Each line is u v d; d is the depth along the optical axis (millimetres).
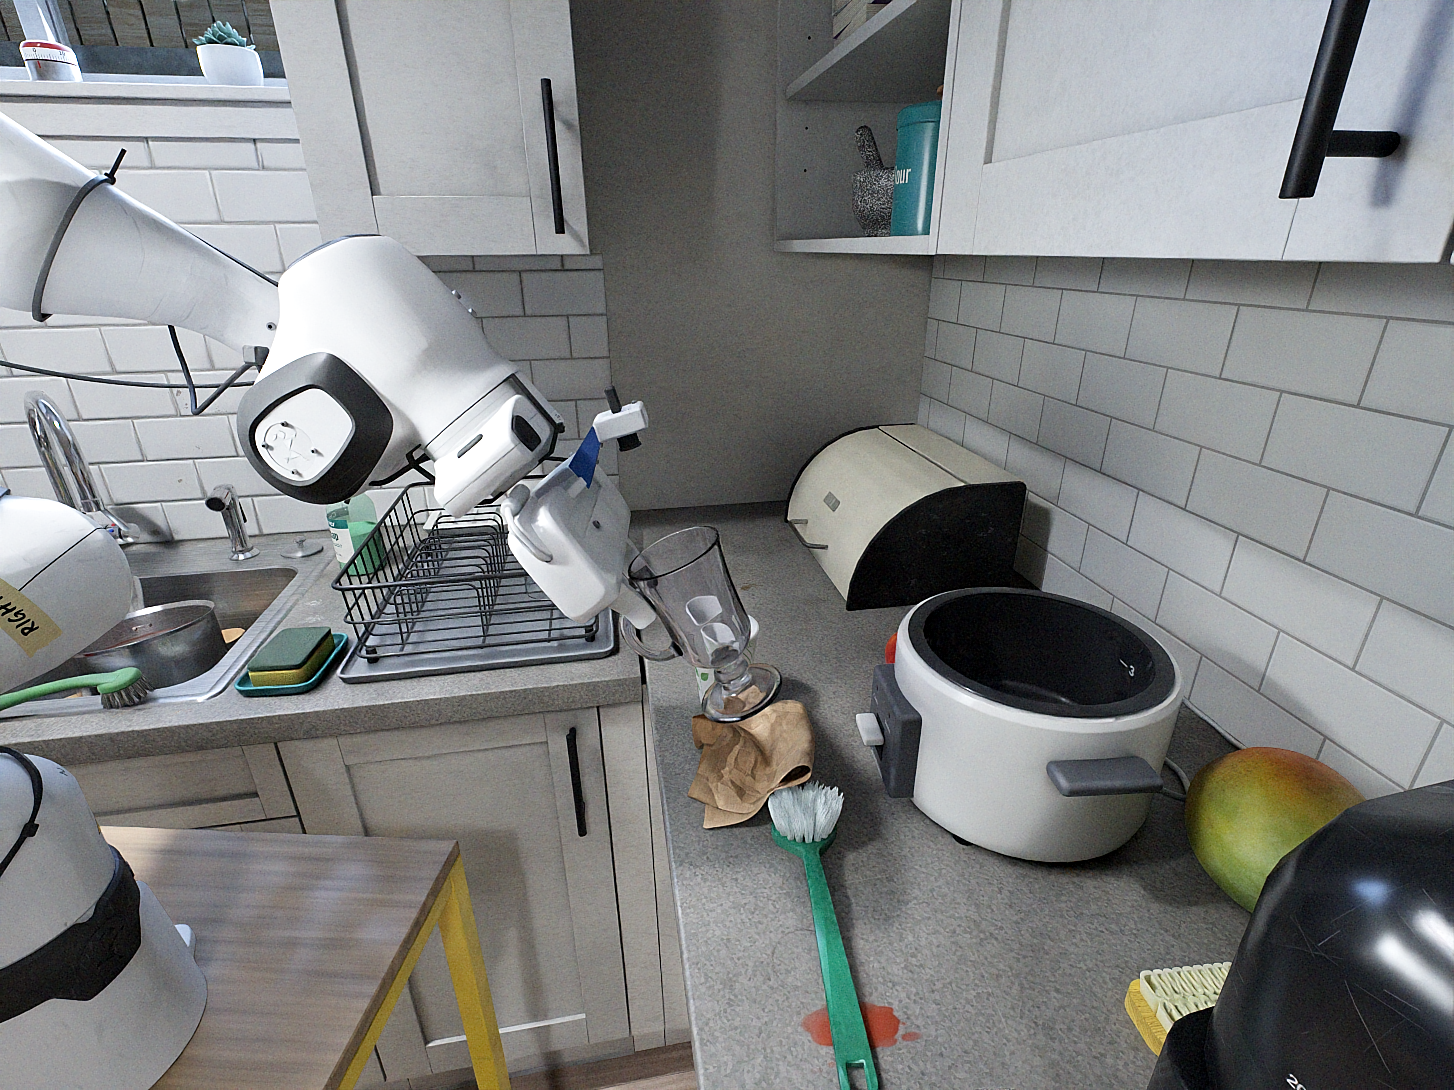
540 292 1259
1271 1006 258
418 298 440
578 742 960
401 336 434
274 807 915
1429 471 568
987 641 758
